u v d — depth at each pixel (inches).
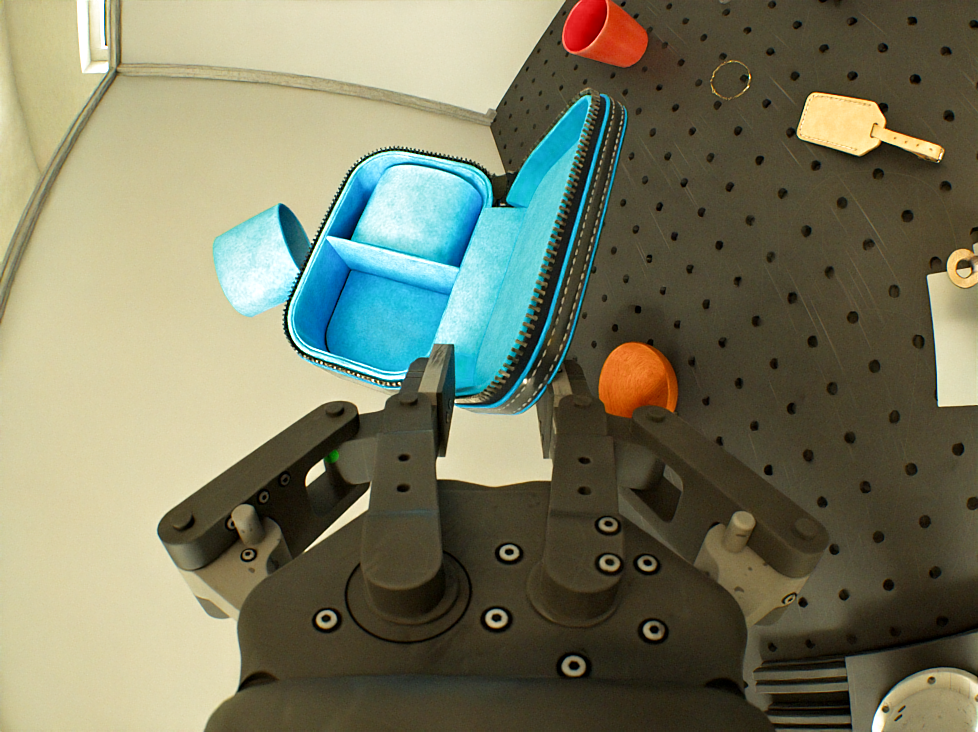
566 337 4.87
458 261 9.22
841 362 13.90
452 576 2.58
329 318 10.02
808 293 15.12
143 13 18.87
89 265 16.79
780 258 16.17
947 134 9.09
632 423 4.30
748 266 17.58
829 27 12.18
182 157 22.08
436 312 9.89
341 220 9.11
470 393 5.93
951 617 8.50
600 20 22.18
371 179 9.62
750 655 15.84
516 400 5.18
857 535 12.67
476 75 33.58
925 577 9.87
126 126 20.74
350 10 25.37
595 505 2.91
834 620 12.76
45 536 11.30
